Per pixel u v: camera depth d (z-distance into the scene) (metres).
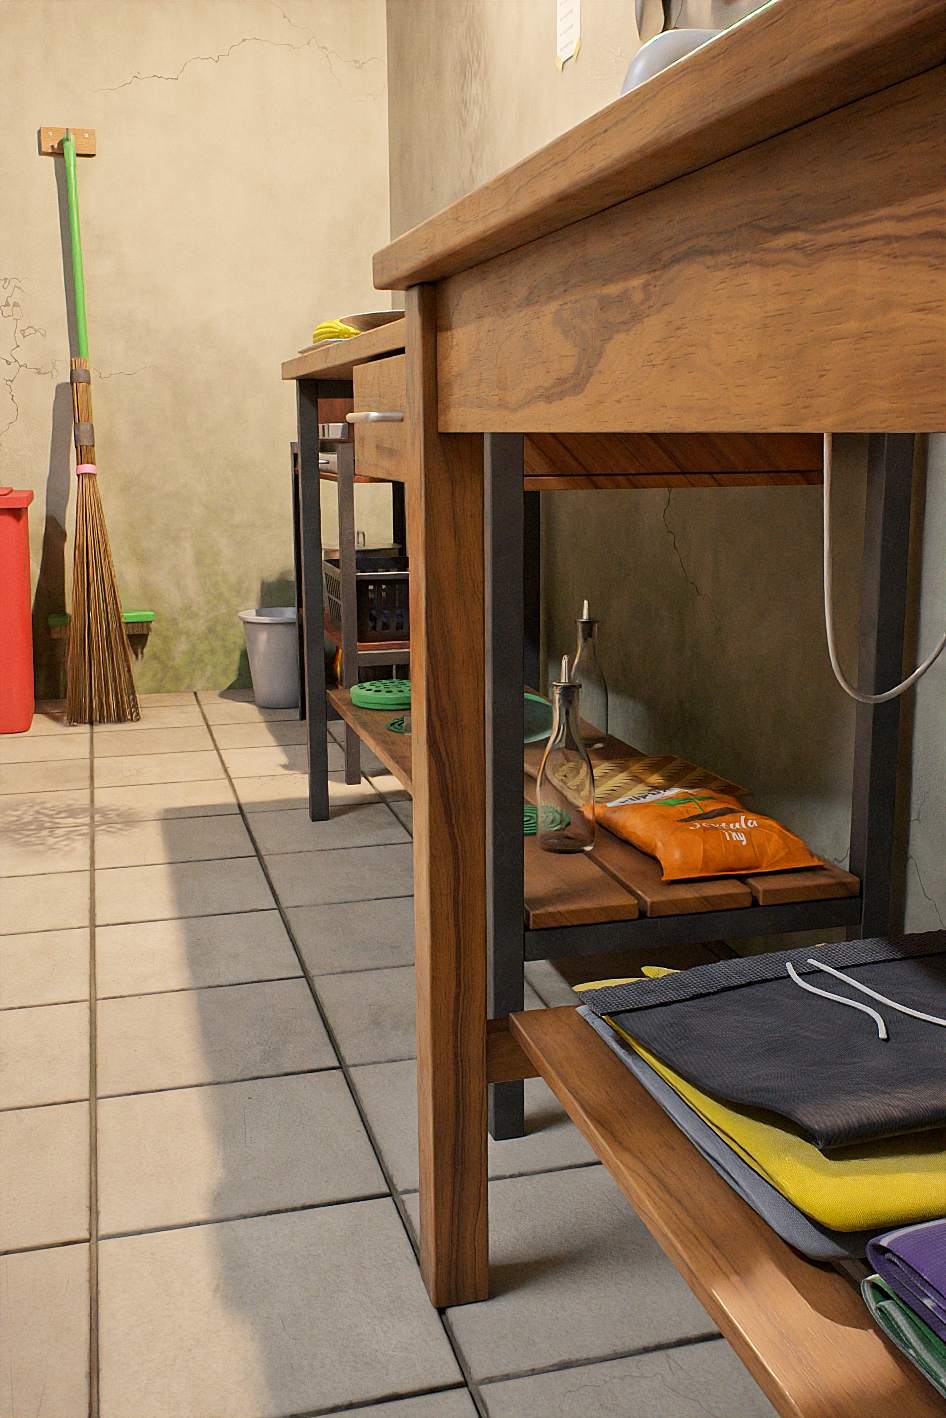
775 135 0.450
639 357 0.570
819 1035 0.846
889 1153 0.738
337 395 2.196
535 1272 1.073
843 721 1.441
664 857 1.330
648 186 0.543
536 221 0.632
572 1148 1.258
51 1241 1.119
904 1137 0.761
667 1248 0.732
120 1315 1.024
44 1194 1.188
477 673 0.945
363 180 3.365
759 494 1.594
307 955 1.725
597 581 2.129
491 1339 0.994
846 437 1.404
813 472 1.348
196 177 3.264
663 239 0.539
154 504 3.375
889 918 1.377
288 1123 1.307
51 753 2.823
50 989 1.626
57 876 2.039
